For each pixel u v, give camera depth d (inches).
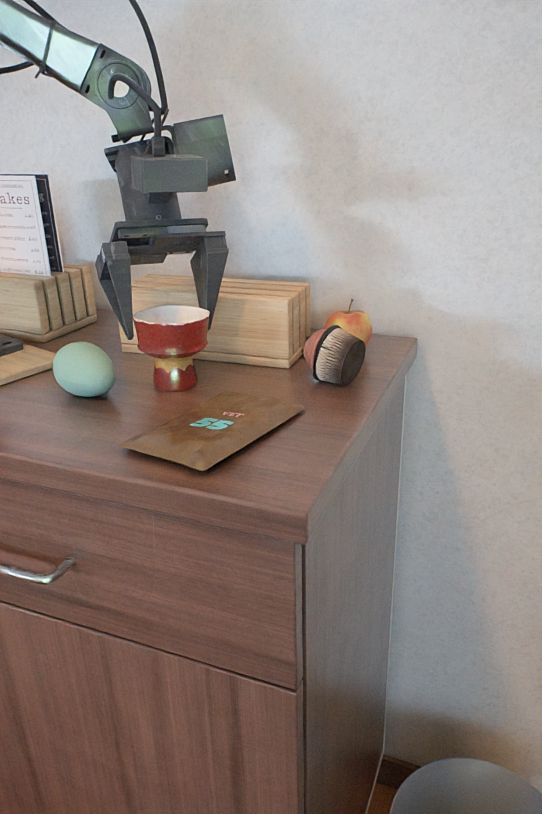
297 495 20.62
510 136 29.97
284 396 27.96
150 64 35.14
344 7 30.53
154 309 29.70
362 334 31.30
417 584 41.53
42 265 35.91
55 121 38.67
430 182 32.04
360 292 35.55
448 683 43.65
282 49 32.29
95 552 24.53
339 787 33.08
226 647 23.78
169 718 26.75
